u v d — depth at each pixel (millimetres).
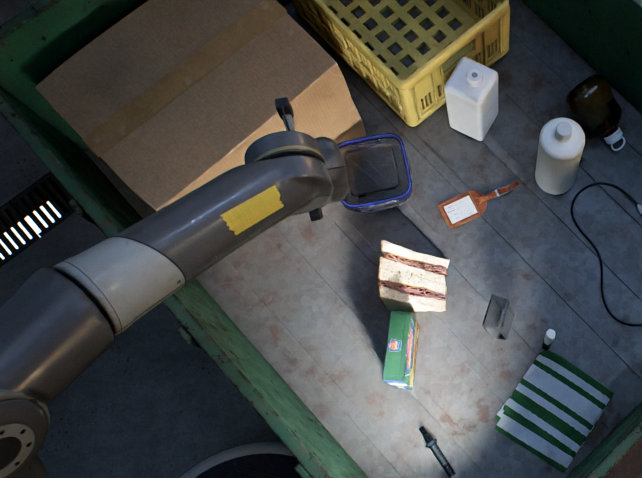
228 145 1098
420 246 1344
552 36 1478
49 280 547
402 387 1241
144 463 1749
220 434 1776
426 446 1236
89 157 1349
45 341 537
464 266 1335
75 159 1199
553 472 1250
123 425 1769
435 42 1446
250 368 1080
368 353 1287
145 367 1809
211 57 1134
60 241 1882
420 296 1269
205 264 652
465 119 1335
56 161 1065
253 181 687
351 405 1258
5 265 1858
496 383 1282
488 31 1333
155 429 1771
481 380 1282
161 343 1827
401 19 1457
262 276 1313
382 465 1237
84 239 1887
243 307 1296
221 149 1095
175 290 635
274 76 1132
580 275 1346
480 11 1413
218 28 1149
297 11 1461
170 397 1793
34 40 1113
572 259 1354
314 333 1291
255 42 1146
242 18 1155
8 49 1093
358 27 1445
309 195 746
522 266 1345
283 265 1321
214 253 655
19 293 547
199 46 1139
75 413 1771
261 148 720
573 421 1270
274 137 722
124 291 581
